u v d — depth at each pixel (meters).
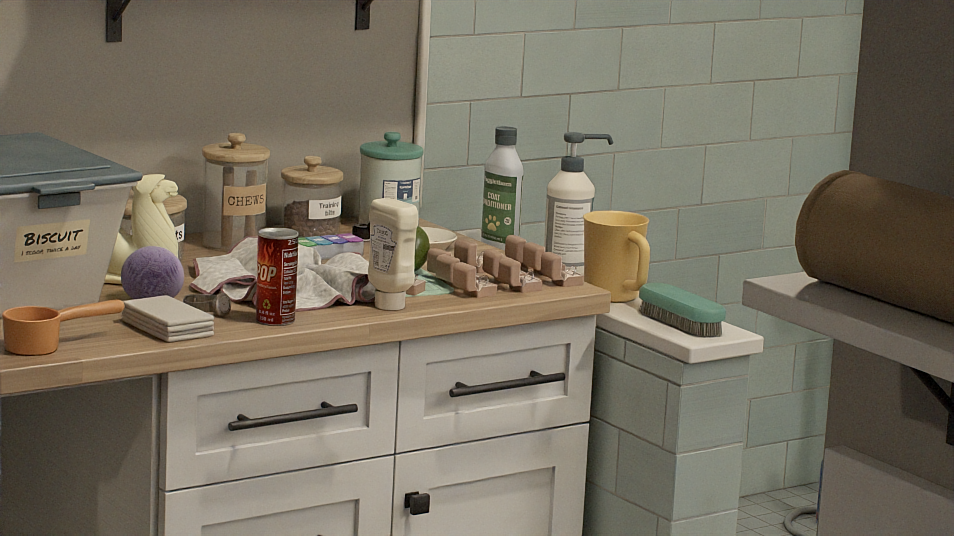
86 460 3.376
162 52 3.650
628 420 3.548
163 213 3.417
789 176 4.413
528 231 4.104
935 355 1.585
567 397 3.563
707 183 4.305
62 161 3.277
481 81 3.979
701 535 3.529
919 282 1.630
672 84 4.208
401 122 3.921
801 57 4.362
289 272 3.252
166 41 3.649
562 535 3.618
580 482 3.614
